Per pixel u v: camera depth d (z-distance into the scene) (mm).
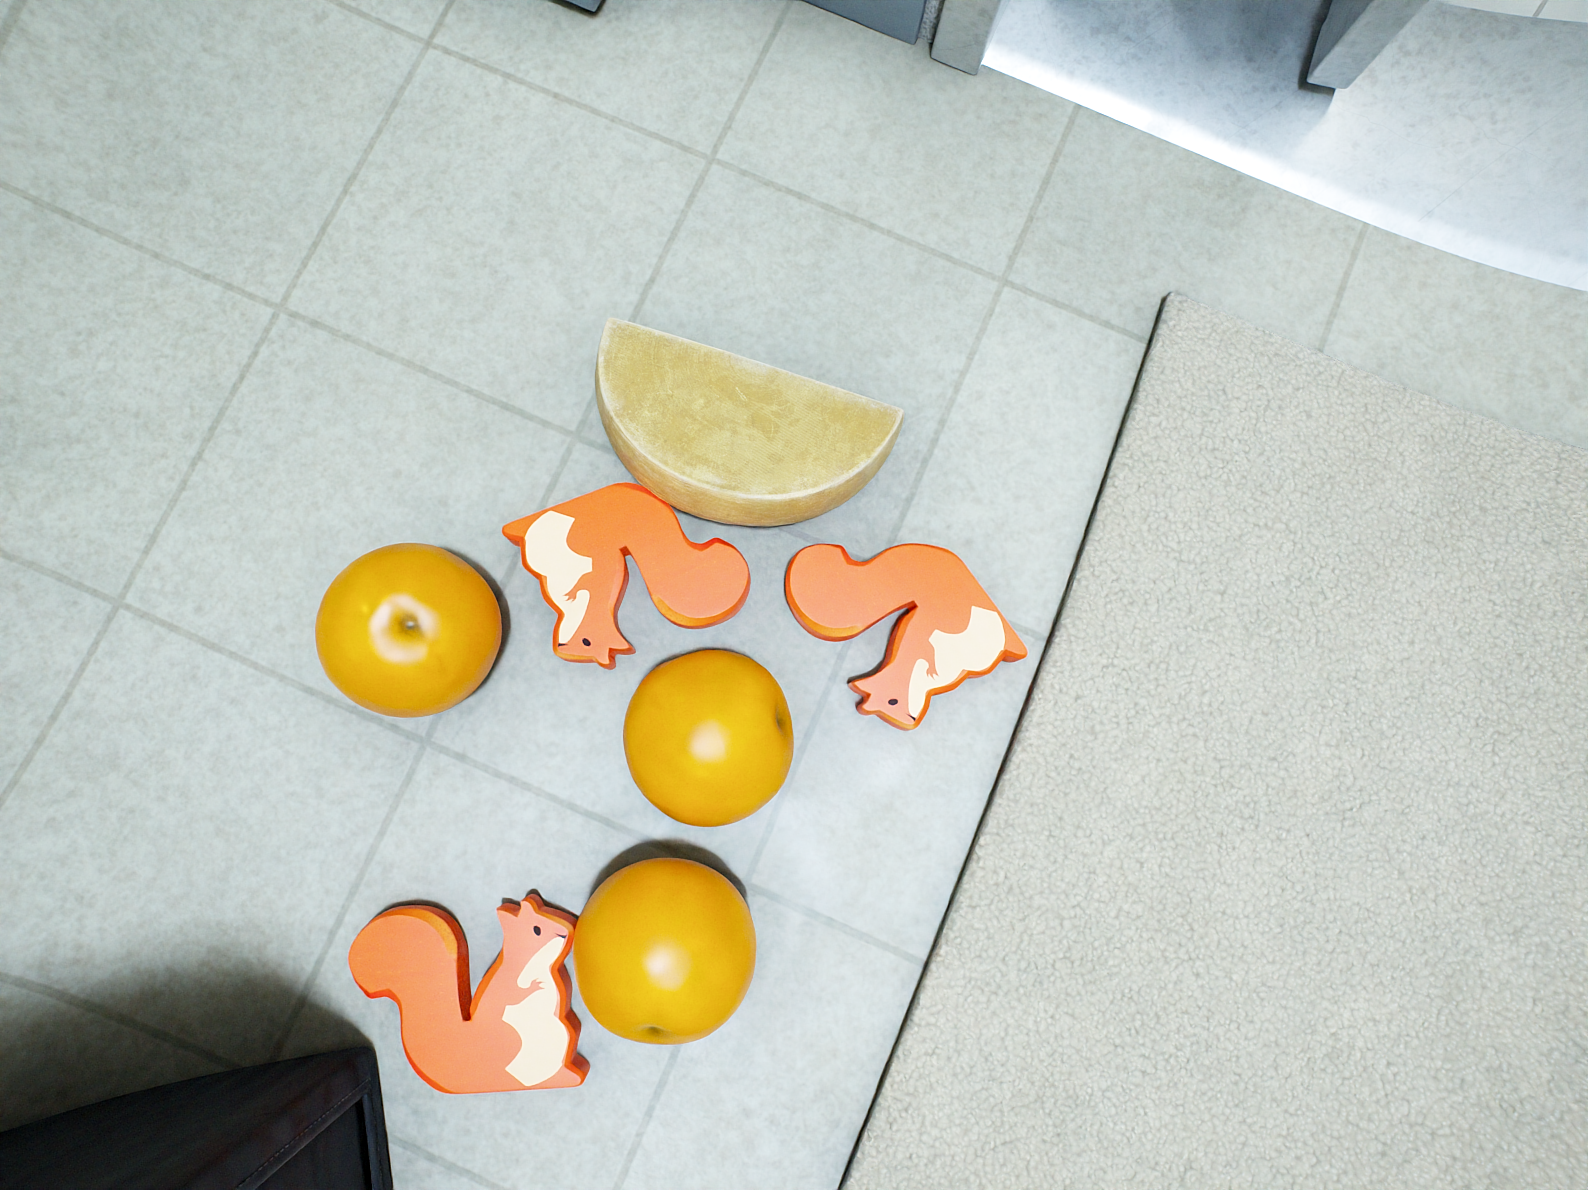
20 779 411
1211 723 420
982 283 459
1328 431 442
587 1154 396
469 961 406
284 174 456
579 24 473
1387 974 407
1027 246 463
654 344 419
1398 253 469
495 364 445
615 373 413
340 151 459
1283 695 423
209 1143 293
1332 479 439
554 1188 394
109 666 419
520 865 412
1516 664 428
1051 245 463
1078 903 406
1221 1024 401
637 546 416
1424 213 467
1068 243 464
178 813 411
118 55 461
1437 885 413
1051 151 471
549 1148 396
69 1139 342
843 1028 407
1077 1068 396
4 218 447
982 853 409
